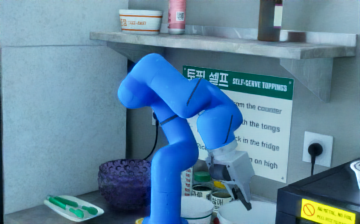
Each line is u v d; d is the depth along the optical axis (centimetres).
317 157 150.2
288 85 154.9
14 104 164.6
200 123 127.5
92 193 184.3
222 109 128.9
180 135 145.5
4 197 167.5
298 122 154.3
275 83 157.9
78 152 185.7
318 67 139.1
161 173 134.6
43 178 176.7
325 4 144.5
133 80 135.2
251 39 157.4
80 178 188.1
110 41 164.9
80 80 181.5
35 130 171.5
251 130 165.8
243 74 165.6
